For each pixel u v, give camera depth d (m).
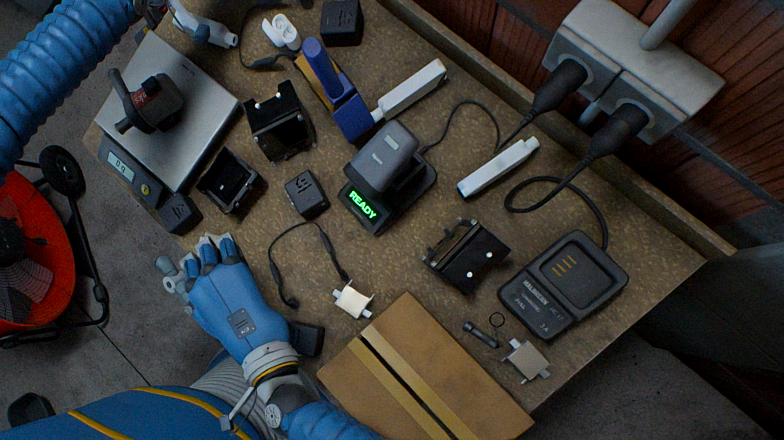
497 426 0.719
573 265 0.763
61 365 2.199
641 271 0.770
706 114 0.567
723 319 0.938
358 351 0.769
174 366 2.018
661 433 1.496
